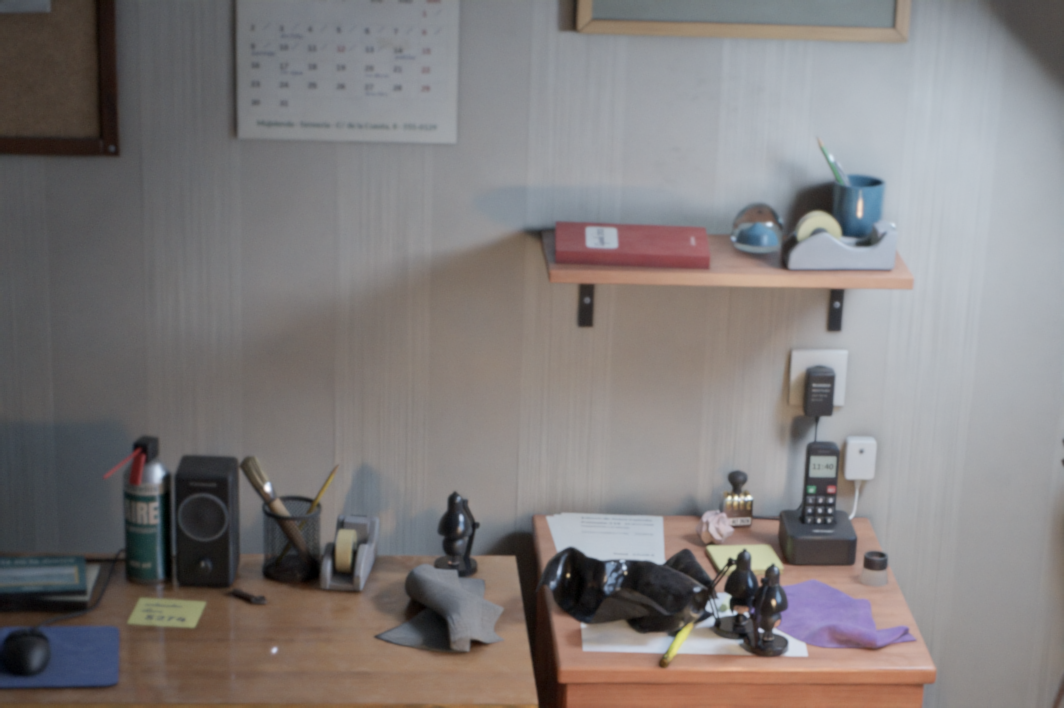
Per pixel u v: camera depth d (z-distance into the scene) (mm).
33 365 4241
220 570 4115
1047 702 4637
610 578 4040
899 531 4491
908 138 4241
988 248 4322
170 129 4123
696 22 4126
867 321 4348
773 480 4435
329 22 4082
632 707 3947
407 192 4196
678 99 4182
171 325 4238
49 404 4267
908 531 4492
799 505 4435
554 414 4355
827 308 4333
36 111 4082
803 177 4248
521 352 4311
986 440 4445
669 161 4218
